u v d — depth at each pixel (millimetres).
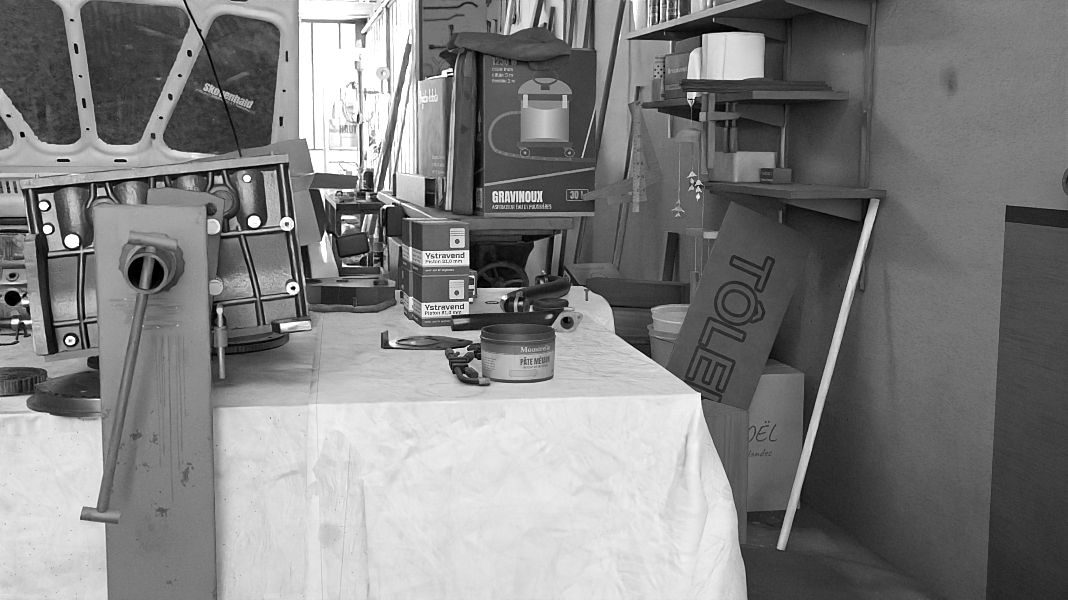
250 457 1859
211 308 1886
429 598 1918
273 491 1868
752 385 3900
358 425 1875
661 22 4556
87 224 1916
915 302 3348
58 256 1908
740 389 3892
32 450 1807
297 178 4135
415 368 2182
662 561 1914
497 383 2051
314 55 15395
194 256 1738
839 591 3280
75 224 1909
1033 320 2835
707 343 3878
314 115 15478
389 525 1901
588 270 5379
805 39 3995
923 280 3304
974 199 3060
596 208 6598
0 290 2639
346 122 11418
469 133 4677
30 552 1820
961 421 3139
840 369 3797
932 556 3294
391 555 1909
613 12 6196
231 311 1950
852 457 3732
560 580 1948
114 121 4103
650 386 2032
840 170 3768
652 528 1935
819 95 3647
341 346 2402
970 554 3115
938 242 3227
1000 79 2944
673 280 5355
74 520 1823
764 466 3969
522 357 2044
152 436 1755
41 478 1811
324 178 4049
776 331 3922
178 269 1727
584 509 1942
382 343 2382
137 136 4152
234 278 1948
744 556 3549
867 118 3564
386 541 1903
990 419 3013
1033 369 2839
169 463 1765
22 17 3805
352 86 11288
